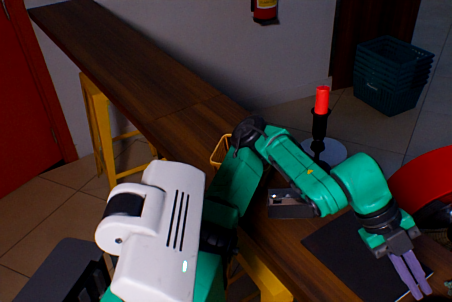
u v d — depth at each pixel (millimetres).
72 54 1981
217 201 848
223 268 769
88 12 2401
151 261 475
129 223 497
